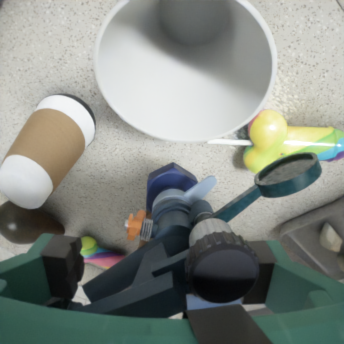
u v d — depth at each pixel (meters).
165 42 0.195
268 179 0.095
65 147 0.221
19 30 0.209
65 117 0.229
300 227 0.338
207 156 0.297
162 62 0.180
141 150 0.300
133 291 0.075
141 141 0.292
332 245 0.355
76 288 0.090
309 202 0.335
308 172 0.082
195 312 0.051
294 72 0.219
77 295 0.491
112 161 0.317
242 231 0.392
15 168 0.185
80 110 0.246
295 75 0.221
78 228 0.434
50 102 0.237
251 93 0.132
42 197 0.199
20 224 0.348
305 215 0.345
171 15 0.192
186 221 0.107
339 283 0.067
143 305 0.070
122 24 0.126
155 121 0.146
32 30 0.210
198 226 0.090
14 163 0.188
